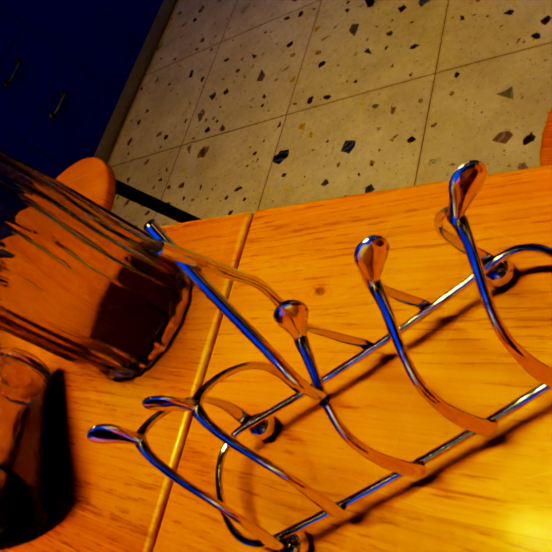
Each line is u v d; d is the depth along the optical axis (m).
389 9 2.110
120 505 0.285
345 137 1.954
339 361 0.242
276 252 0.294
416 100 1.822
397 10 2.078
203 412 0.176
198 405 0.176
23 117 2.642
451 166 1.626
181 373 0.299
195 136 2.573
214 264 0.139
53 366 0.380
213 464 0.260
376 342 0.219
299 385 0.152
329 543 0.209
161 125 2.824
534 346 0.194
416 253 0.241
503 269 0.203
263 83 2.417
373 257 0.148
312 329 0.196
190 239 0.345
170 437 0.284
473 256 0.144
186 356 0.302
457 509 0.187
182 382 0.296
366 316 0.243
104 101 2.966
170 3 3.388
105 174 1.200
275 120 2.248
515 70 1.628
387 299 0.154
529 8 1.693
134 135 2.964
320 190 1.918
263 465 0.175
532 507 0.173
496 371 0.199
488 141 1.583
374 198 0.268
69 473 0.322
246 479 0.245
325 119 2.061
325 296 0.261
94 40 2.932
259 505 0.235
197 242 0.339
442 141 1.685
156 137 2.802
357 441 0.171
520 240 0.214
